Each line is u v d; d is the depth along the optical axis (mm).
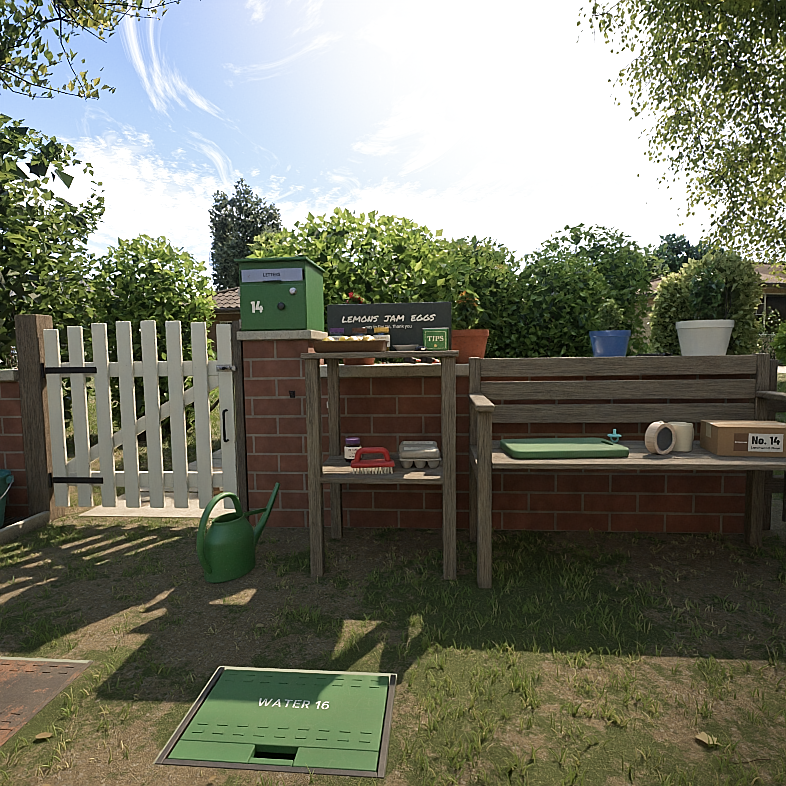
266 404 2348
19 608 1653
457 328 5313
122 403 2455
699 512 2228
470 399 1947
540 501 2288
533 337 5361
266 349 2327
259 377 2341
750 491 2069
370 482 1822
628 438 2230
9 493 2527
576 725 1092
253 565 1938
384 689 1244
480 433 1710
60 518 2537
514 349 5763
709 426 1830
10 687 1274
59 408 2487
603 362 2074
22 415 2487
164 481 2487
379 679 1279
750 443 1736
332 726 1124
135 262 4877
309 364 1806
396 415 2317
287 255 4112
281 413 2345
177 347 2407
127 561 2008
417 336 2164
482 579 1749
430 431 2308
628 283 6422
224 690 1249
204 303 5544
